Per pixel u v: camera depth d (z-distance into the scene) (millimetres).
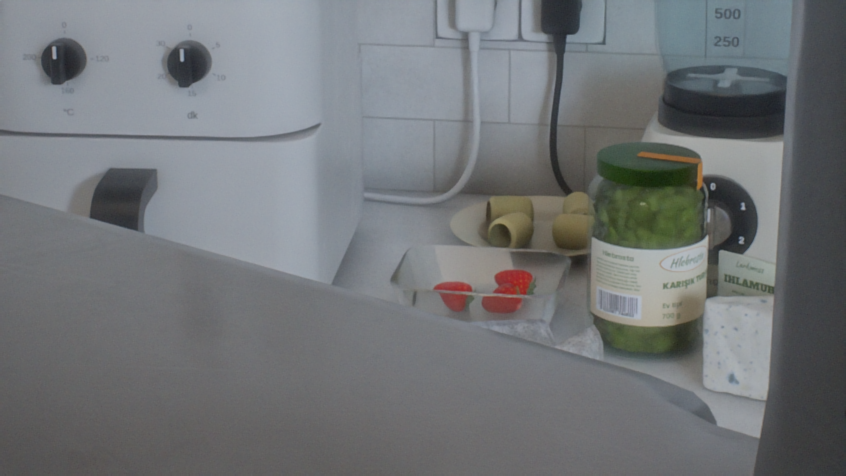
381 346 228
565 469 193
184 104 1264
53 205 1293
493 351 226
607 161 1278
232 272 256
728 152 1379
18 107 1279
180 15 1250
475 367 221
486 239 1534
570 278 1463
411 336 232
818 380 63
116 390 215
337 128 1395
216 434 202
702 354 1302
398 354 226
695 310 1290
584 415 207
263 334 232
